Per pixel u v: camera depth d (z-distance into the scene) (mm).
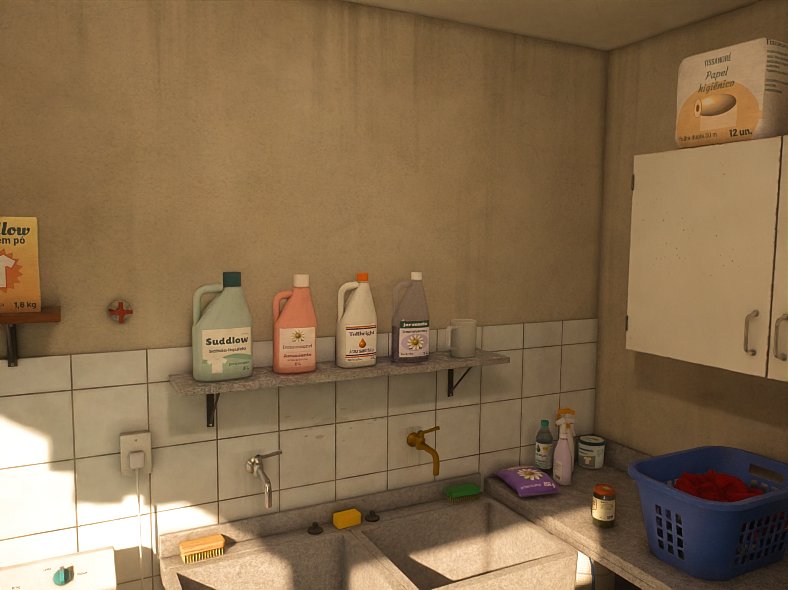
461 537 2316
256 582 1969
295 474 2130
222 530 2009
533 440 2596
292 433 2112
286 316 1931
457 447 2425
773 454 2051
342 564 2100
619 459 2601
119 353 1845
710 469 2116
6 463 1738
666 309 2039
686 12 2144
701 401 2278
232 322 1836
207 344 1809
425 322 2142
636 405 2540
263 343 2040
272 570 1991
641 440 2524
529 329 2537
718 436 2223
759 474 2095
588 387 2712
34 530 1783
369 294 2060
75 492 1824
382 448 2275
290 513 2110
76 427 1810
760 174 1750
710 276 1896
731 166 1825
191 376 1893
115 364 1843
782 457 2026
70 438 1805
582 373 2689
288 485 2122
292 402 2103
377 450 2266
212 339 1811
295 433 2117
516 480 2345
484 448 2485
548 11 2148
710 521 1710
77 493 1826
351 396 2200
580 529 2066
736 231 1818
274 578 1995
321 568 2067
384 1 2071
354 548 2015
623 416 2601
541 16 2198
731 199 1828
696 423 2300
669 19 2215
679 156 1977
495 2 2070
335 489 2203
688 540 1767
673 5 2081
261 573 1975
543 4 2084
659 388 2438
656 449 2460
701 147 1908
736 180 1813
